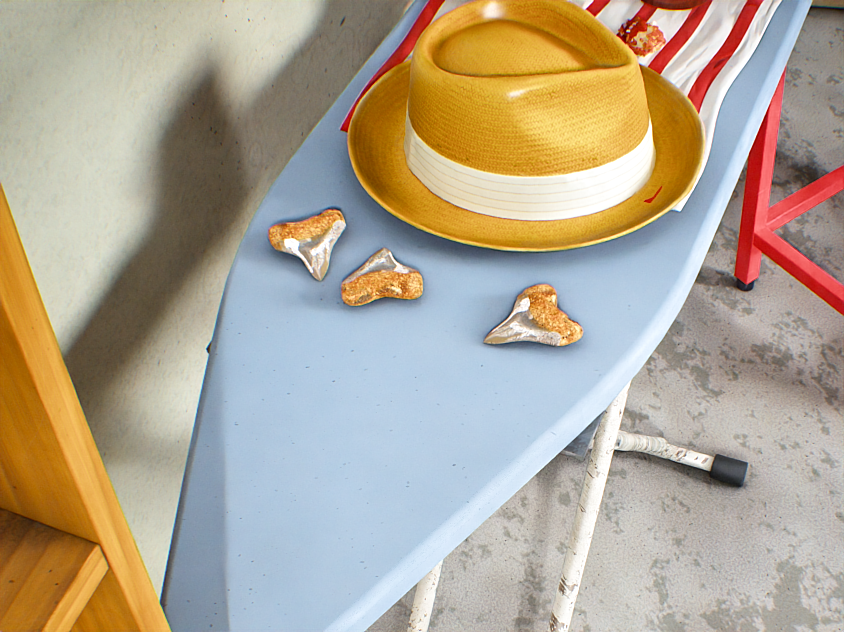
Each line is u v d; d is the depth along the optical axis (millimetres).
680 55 1207
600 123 1030
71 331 1071
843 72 2595
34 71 920
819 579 1891
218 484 926
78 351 1089
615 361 985
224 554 891
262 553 891
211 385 980
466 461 933
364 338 1003
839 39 2665
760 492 1984
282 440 948
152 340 1199
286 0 1238
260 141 1279
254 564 886
